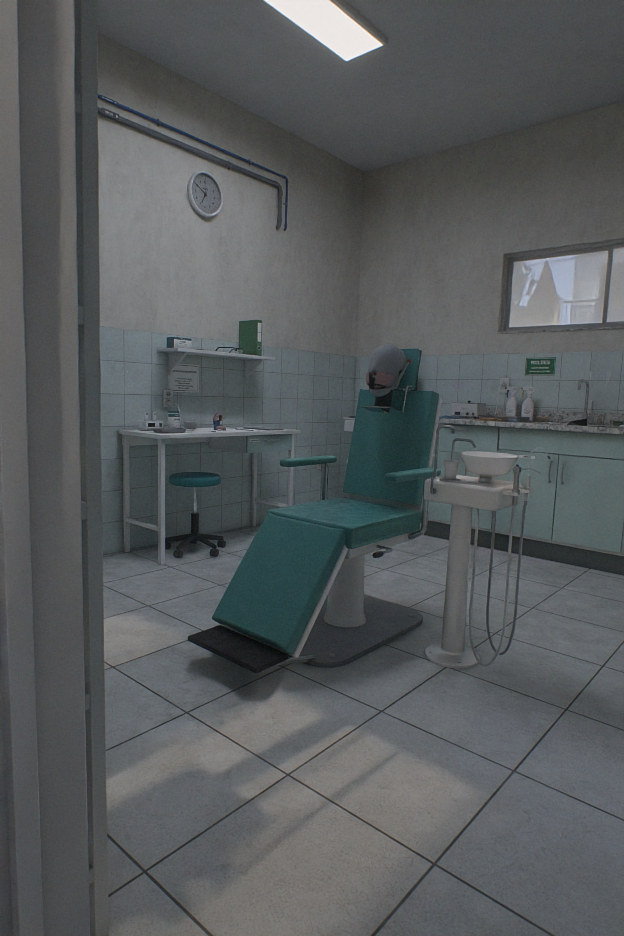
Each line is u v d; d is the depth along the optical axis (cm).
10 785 37.2
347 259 513.3
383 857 130.9
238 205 415.0
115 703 191.7
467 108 398.9
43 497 37.6
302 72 361.2
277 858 129.6
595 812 147.4
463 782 157.7
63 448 38.2
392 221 502.3
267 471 465.0
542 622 275.2
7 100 32.4
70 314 37.6
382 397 267.0
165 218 371.6
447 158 464.9
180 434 342.7
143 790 150.3
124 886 120.7
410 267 494.2
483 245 450.8
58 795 40.6
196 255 392.6
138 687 202.6
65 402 38.0
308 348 487.2
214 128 392.4
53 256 36.4
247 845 133.1
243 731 178.3
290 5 292.8
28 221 35.0
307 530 231.5
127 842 132.7
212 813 142.9
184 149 376.6
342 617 257.4
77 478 39.2
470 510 225.1
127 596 291.6
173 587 307.4
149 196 361.4
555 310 426.7
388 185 502.3
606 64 340.7
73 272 37.5
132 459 371.5
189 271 389.7
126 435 361.7
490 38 320.4
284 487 482.1
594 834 139.8
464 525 224.8
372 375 264.1
